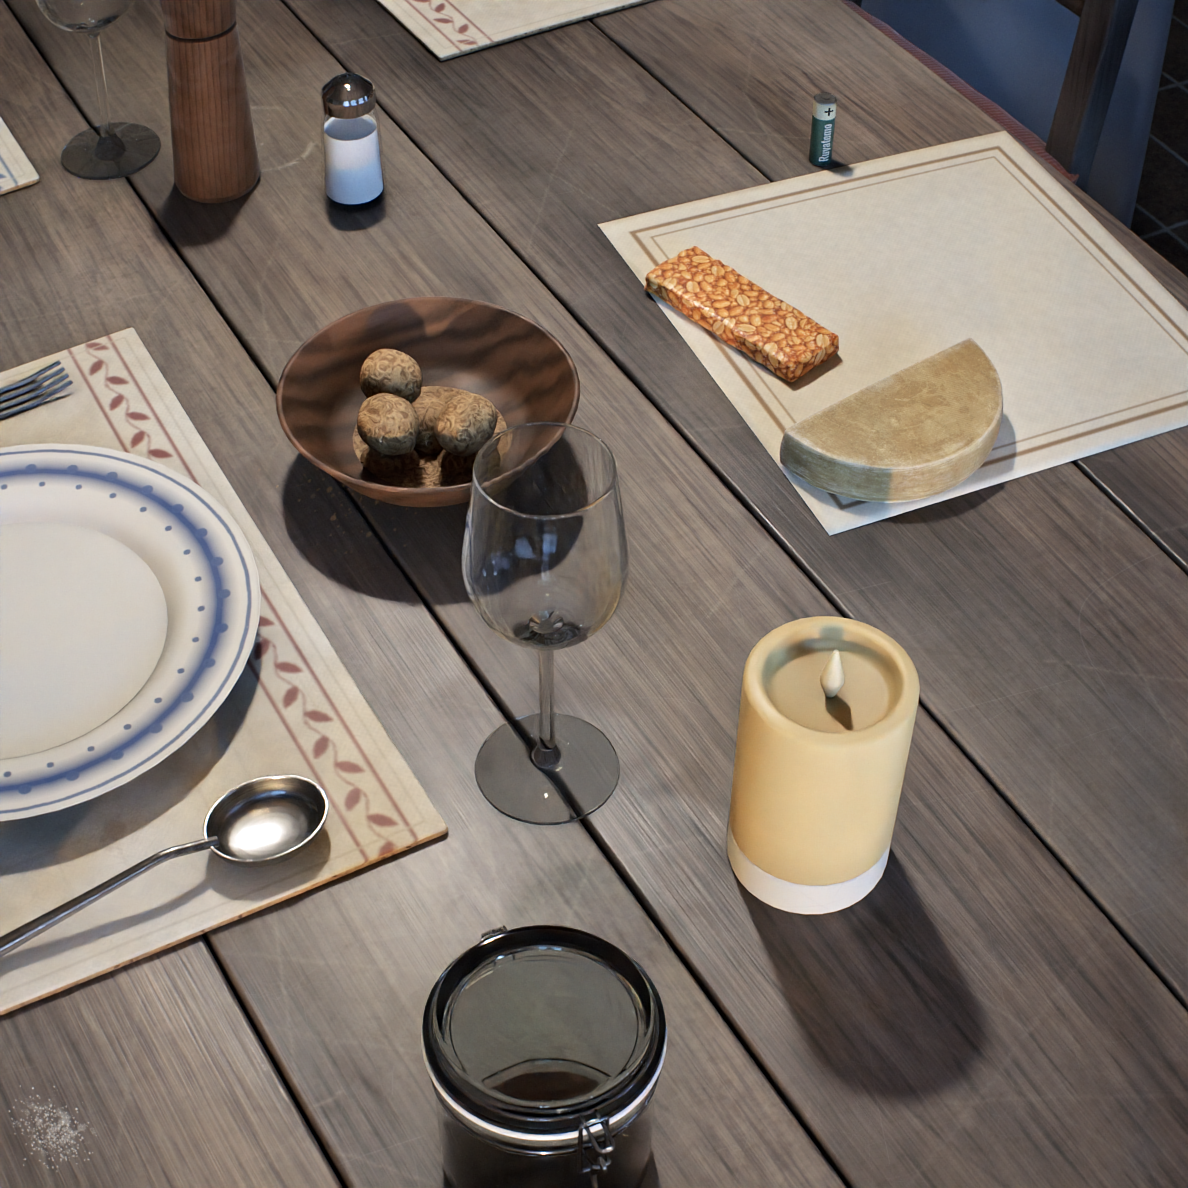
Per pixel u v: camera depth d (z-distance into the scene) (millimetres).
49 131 1364
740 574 1077
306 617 1046
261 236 1277
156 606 1040
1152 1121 854
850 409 1123
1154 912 931
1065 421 1164
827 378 1186
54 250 1269
